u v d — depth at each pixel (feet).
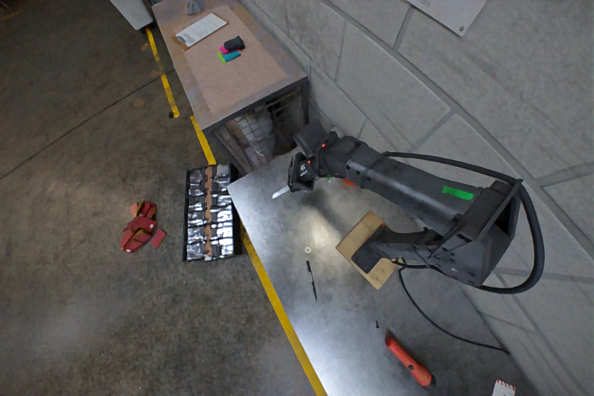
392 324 1.690
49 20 11.783
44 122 7.680
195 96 2.403
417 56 1.051
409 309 1.715
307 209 2.114
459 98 0.967
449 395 1.461
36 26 11.757
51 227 5.776
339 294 1.816
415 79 1.150
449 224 0.574
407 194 0.679
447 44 0.871
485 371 1.483
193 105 2.353
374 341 1.661
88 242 5.450
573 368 1.018
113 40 9.250
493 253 0.584
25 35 11.482
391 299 1.758
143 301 4.747
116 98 7.492
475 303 1.708
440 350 1.581
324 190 2.166
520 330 1.312
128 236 4.872
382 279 1.776
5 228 5.995
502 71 0.730
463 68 0.867
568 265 0.830
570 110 0.596
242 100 2.292
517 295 1.211
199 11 3.126
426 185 0.651
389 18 1.063
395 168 0.752
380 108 1.600
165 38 2.970
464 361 1.530
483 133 0.949
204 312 4.544
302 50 2.272
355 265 1.839
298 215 2.102
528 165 0.818
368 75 1.509
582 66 0.520
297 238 2.024
